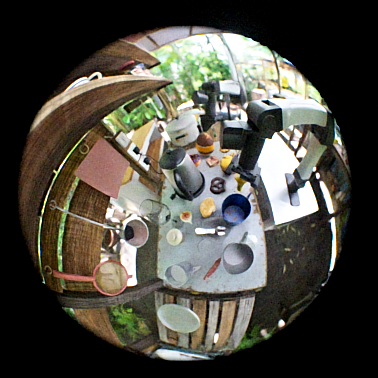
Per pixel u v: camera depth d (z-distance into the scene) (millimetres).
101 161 203
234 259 300
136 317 662
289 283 360
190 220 437
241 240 302
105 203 320
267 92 1357
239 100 356
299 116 64
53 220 77
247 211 308
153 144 1476
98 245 244
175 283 270
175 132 593
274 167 416
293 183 287
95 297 83
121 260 1385
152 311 756
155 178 692
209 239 380
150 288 268
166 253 418
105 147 216
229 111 1431
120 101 241
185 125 559
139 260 1270
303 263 374
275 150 448
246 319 112
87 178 166
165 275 286
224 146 203
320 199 499
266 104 99
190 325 165
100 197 302
